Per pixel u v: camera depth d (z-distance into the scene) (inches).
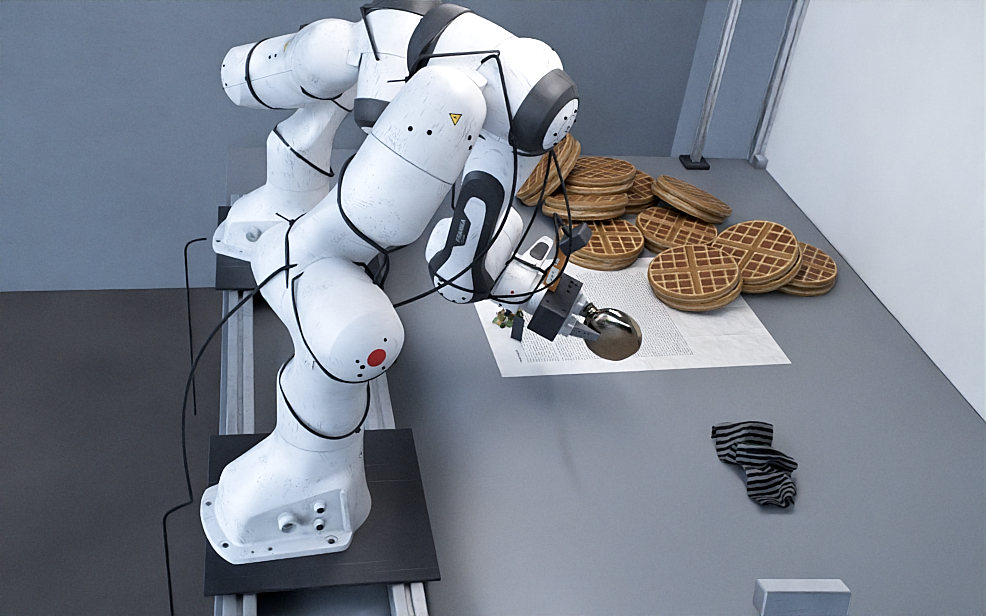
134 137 119.99
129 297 130.15
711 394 70.51
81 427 109.99
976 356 72.34
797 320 79.50
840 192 88.77
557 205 84.91
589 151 133.98
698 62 127.97
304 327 45.15
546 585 55.03
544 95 45.82
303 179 71.28
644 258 84.55
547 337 64.39
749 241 83.12
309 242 46.76
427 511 55.91
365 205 44.80
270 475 51.38
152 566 95.97
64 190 121.97
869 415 70.62
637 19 124.66
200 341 124.47
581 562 56.65
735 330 77.34
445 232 63.82
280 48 63.96
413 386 67.51
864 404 71.59
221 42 115.70
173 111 119.17
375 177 44.59
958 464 67.39
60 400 113.07
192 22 113.74
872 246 84.30
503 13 120.67
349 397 48.95
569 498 60.64
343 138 125.62
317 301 44.88
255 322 71.26
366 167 44.83
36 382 115.03
